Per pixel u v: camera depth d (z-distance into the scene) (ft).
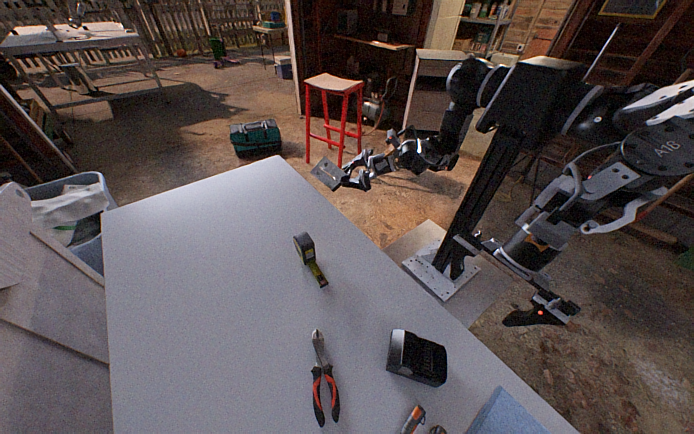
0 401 1.732
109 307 2.076
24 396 1.894
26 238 2.542
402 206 6.706
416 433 1.517
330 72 11.310
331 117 10.876
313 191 3.243
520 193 7.167
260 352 1.837
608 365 3.960
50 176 7.029
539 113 1.684
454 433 1.518
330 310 2.076
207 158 8.403
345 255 2.493
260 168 3.625
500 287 3.223
